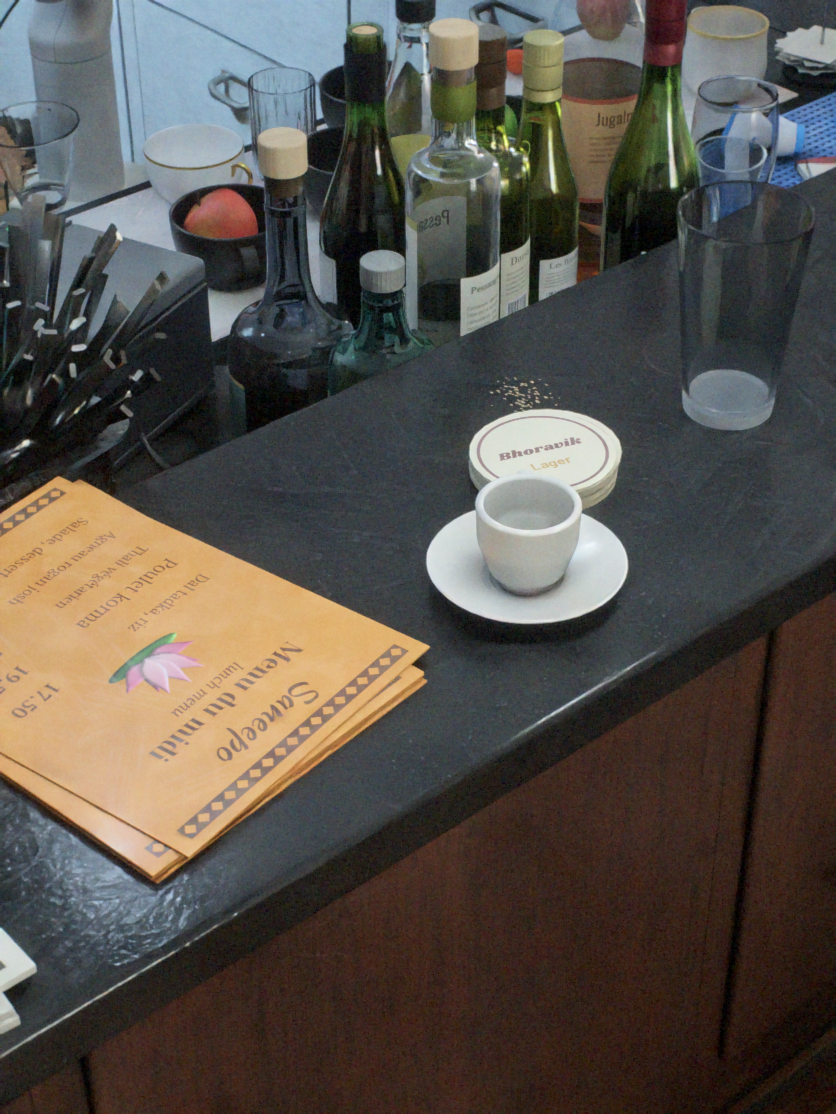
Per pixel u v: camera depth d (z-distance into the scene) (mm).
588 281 1549
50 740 1126
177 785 1097
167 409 1664
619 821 1702
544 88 1642
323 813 1091
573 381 1436
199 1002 1426
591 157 1748
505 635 1210
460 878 1578
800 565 1265
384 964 1562
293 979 1490
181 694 1157
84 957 1010
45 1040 981
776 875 1949
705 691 1698
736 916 1957
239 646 1191
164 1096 1450
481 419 1397
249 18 3195
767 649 1759
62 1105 1395
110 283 1615
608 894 1746
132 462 1642
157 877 1052
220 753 1117
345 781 1111
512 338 1483
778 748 1832
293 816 1089
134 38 3488
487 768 1129
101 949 1015
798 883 1990
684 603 1234
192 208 1859
